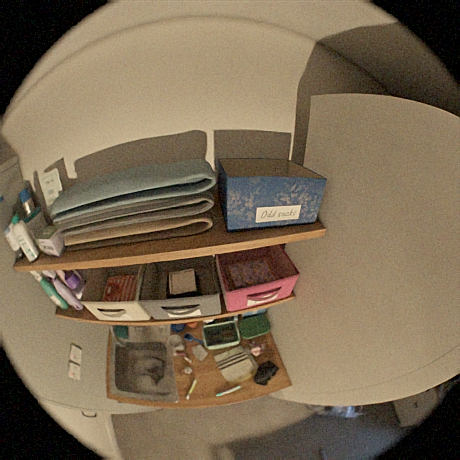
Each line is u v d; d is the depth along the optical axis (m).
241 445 0.515
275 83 0.346
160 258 0.300
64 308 0.360
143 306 0.430
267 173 0.486
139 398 0.426
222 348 0.790
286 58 0.288
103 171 0.364
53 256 0.234
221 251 0.330
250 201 0.318
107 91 0.224
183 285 0.524
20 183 0.169
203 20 0.158
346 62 0.284
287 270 0.572
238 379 0.630
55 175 0.244
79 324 0.472
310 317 0.477
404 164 0.150
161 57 0.220
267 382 0.610
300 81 0.346
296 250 0.548
